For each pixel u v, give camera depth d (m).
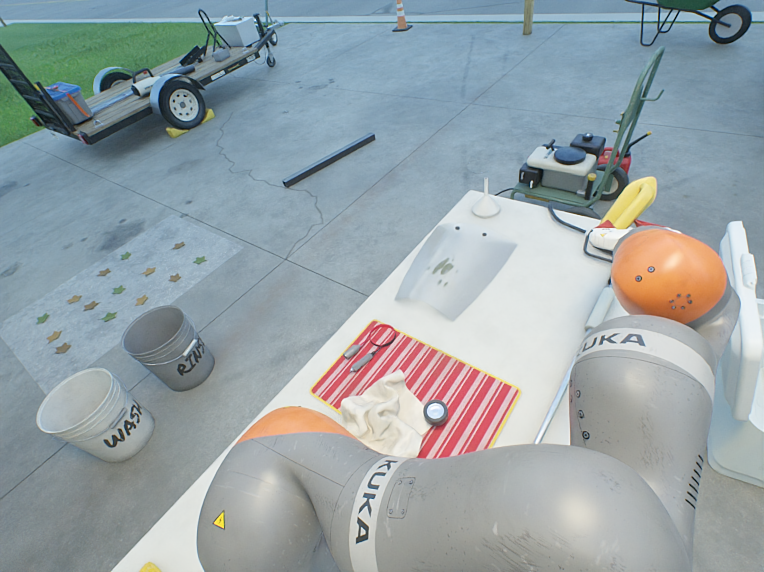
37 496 1.814
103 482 1.812
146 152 4.506
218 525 0.489
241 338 2.299
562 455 0.314
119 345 2.413
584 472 0.296
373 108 4.381
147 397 2.108
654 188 0.850
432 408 0.977
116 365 2.303
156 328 2.097
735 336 1.110
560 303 1.190
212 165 3.995
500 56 4.911
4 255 3.383
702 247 0.513
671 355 0.404
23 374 2.367
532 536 0.282
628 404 0.391
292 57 6.355
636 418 0.387
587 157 2.276
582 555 0.265
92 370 1.816
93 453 1.782
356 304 2.347
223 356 2.225
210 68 5.004
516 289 1.255
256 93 5.370
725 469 1.429
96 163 4.507
